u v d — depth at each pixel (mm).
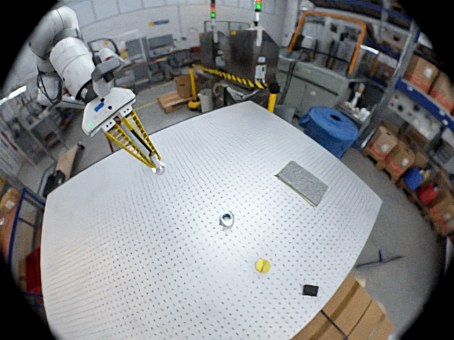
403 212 1171
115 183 663
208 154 789
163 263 441
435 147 1533
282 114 2112
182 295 373
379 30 1409
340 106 1536
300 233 511
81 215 526
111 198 604
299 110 2295
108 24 2802
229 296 378
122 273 395
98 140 2196
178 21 4287
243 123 983
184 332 287
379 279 764
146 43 4071
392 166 1464
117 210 565
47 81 187
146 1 2935
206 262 454
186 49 4998
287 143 851
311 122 1213
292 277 407
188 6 3912
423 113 817
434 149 1562
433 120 707
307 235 503
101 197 603
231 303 362
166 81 4161
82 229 480
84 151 2012
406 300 483
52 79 199
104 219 530
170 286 390
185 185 662
